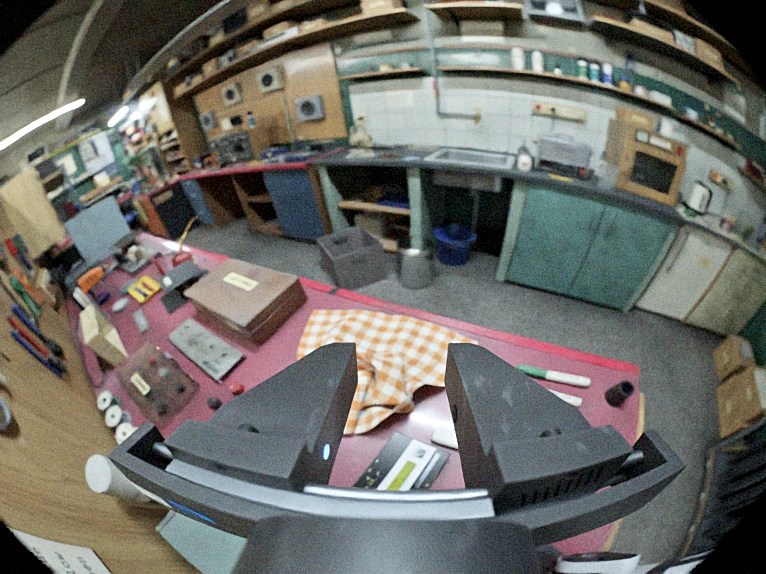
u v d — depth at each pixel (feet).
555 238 4.349
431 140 5.859
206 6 3.262
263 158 6.969
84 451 0.602
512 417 0.212
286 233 8.013
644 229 3.174
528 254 4.895
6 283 0.829
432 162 4.538
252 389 0.276
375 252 5.634
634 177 3.815
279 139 7.707
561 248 4.413
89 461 0.445
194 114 8.163
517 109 4.308
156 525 0.504
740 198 1.925
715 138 1.686
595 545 0.410
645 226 3.130
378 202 6.247
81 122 7.402
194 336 1.671
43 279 1.691
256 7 3.202
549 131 4.315
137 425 1.141
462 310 5.253
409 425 1.155
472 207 6.744
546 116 4.094
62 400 0.788
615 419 0.925
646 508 1.352
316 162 5.573
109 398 1.186
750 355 1.635
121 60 4.239
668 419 2.407
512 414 0.216
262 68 5.704
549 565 0.335
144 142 9.697
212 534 0.495
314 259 7.244
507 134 4.872
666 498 1.269
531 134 4.591
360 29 4.032
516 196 4.262
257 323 1.555
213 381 1.428
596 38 1.986
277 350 1.595
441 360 1.417
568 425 0.184
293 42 4.412
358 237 6.485
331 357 0.359
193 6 2.927
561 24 2.148
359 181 7.078
